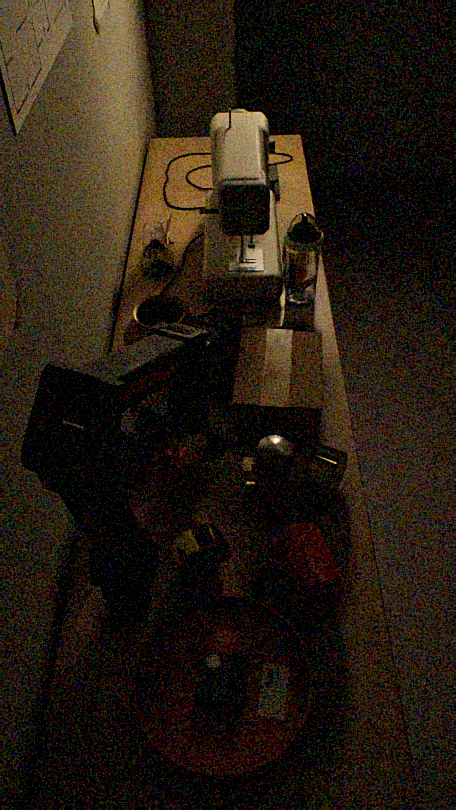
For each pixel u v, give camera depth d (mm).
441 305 2756
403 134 3217
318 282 1536
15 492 817
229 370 1266
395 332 2643
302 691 877
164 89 2285
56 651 945
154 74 2251
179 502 1114
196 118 2353
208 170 1930
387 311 2737
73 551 1093
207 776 801
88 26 1280
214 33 2165
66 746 853
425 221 3212
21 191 861
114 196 1522
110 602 928
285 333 1272
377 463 2184
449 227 3169
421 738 1597
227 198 1305
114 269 1506
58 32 1046
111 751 848
